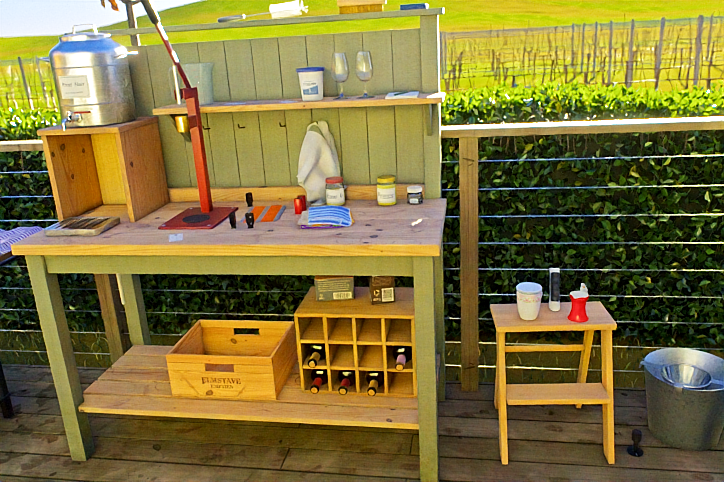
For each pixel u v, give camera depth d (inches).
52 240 82.52
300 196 88.56
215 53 92.09
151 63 94.20
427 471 82.93
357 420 83.44
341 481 85.16
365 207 89.18
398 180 93.31
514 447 89.89
